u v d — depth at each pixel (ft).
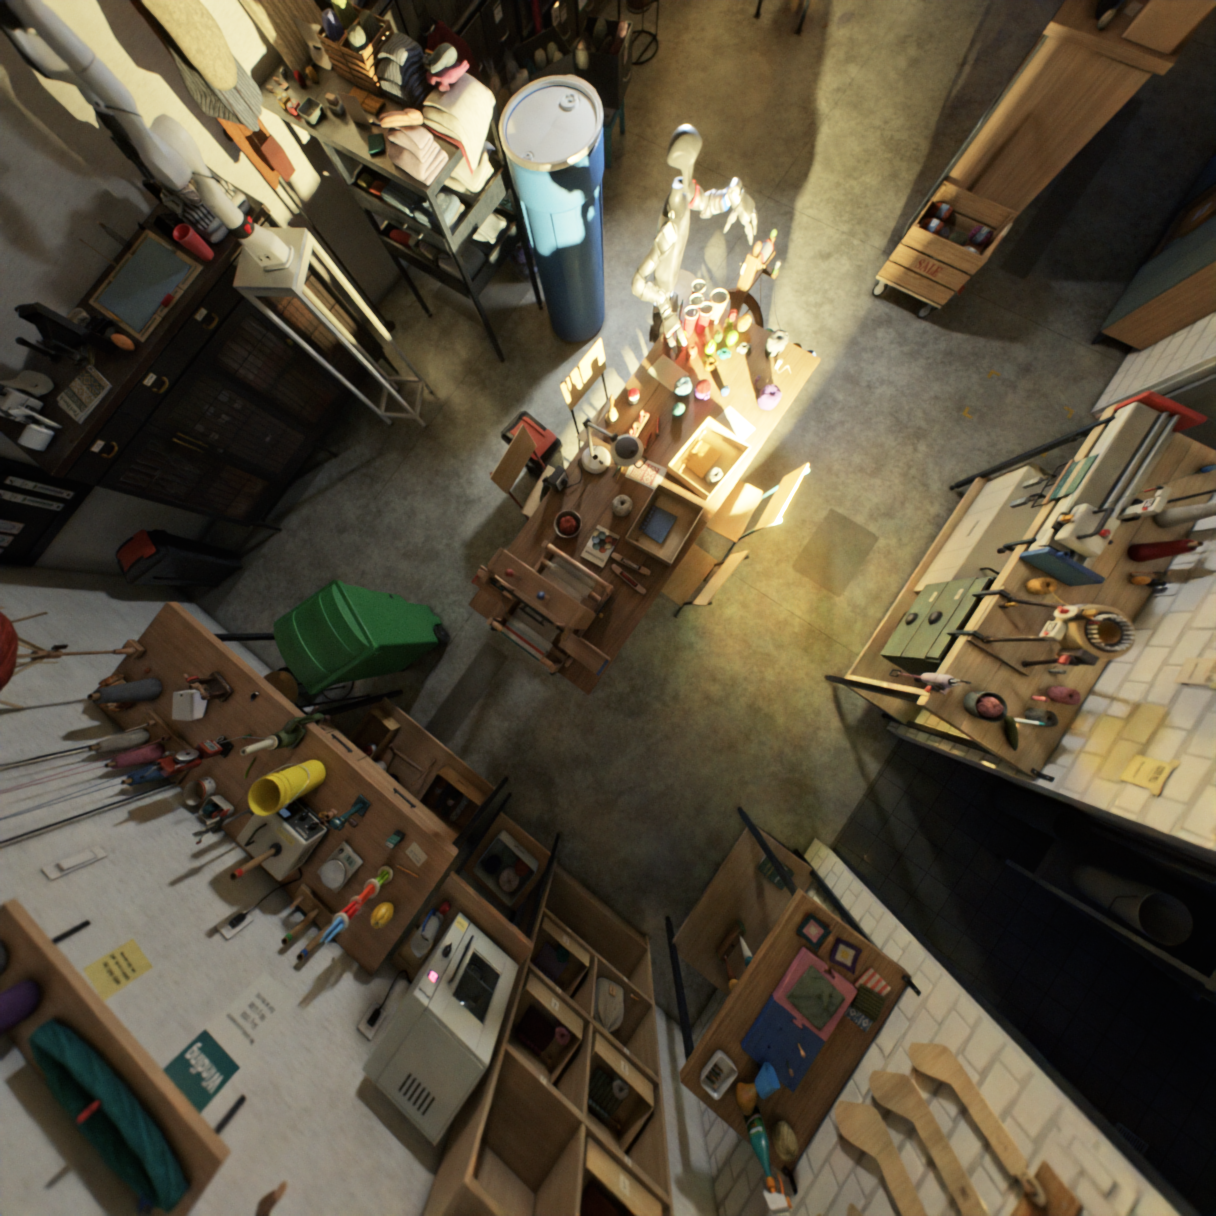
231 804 4.791
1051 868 5.688
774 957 4.356
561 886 6.628
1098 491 4.389
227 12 5.021
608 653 4.949
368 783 4.653
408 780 6.785
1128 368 6.861
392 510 8.158
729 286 8.018
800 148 8.241
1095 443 4.678
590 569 5.105
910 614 5.657
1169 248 6.587
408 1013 3.532
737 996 4.346
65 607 6.203
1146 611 4.365
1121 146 7.560
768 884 6.087
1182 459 4.564
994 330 7.372
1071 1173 2.710
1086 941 6.075
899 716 6.192
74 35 3.147
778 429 7.552
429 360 8.508
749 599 7.216
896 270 7.008
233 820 4.763
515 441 5.197
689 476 5.099
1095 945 6.058
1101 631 3.781
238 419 6.403
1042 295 7.362
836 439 7.417
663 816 6.908
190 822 4.624
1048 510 4.645
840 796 6.667
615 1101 4.457
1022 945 6.151
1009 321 7.364
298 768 4.444
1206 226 6.120
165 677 5.090
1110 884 5.221
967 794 6.480
